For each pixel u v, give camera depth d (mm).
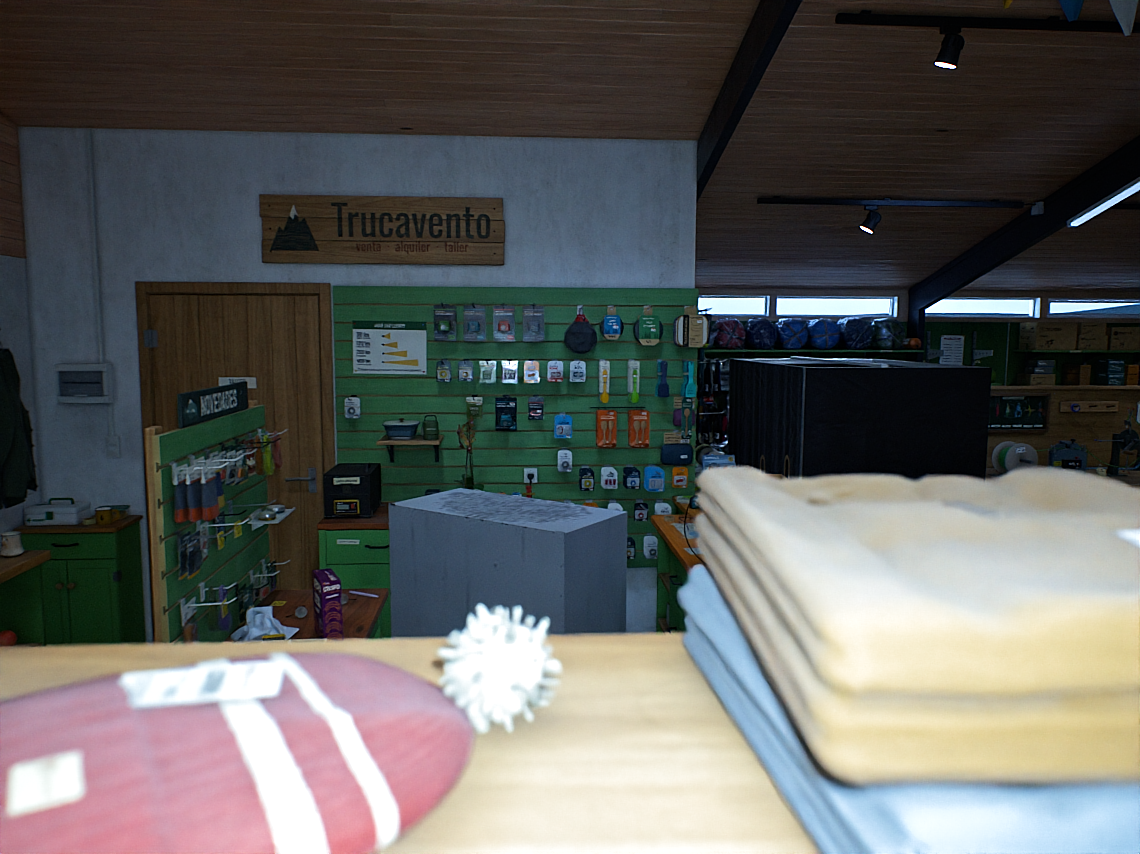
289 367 4649
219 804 314
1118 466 5592
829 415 4173
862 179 5198
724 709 479
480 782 401
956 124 4540
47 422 4590
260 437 3063
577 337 4617
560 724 460
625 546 3627
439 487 4759
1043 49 3868
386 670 463
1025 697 279
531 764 418
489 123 4458
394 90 4131
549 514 3559
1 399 4092
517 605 3391
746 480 534
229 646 572
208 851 293
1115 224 5985
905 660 270
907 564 362
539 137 4612
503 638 445
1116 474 5597
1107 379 7360
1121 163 4829
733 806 382
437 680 518
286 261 4565
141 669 532
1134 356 7618
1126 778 273
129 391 4603
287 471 4709
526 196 4641
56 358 4557
